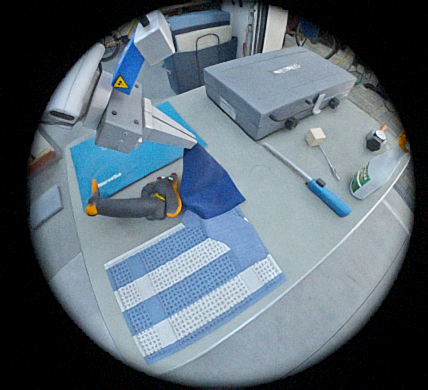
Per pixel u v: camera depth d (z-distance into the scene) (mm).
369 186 347
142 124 207
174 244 346
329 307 853
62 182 1253
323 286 908
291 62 529
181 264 328
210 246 344
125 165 432
